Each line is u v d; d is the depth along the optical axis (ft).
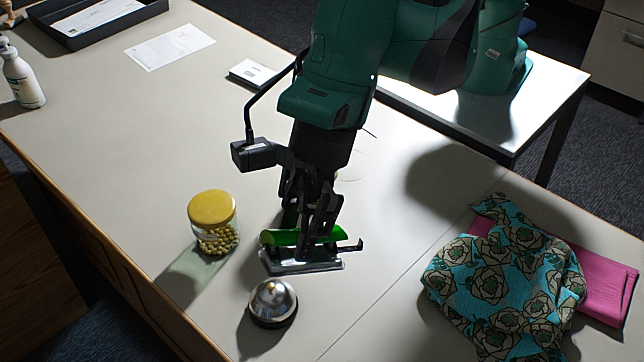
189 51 4.940
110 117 4.297
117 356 6.266
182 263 3.306
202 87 4.557
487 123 4.038
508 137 3.926
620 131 8.874
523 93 4.286
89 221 3.550
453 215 3.541
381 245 3.380
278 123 4.216
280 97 1.867
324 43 1.926
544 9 11.629
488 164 3.867
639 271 3.219
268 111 4.321
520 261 3.135
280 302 2.931
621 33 8.291
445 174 3.804
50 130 4.196
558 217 3.517
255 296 2.965
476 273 3.009
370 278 3.212
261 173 3.836
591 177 8.156
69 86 4.594
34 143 4.093
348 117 1.952
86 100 4.455
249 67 4.654
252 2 12.060
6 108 4.396
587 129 8.920
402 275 3.226
